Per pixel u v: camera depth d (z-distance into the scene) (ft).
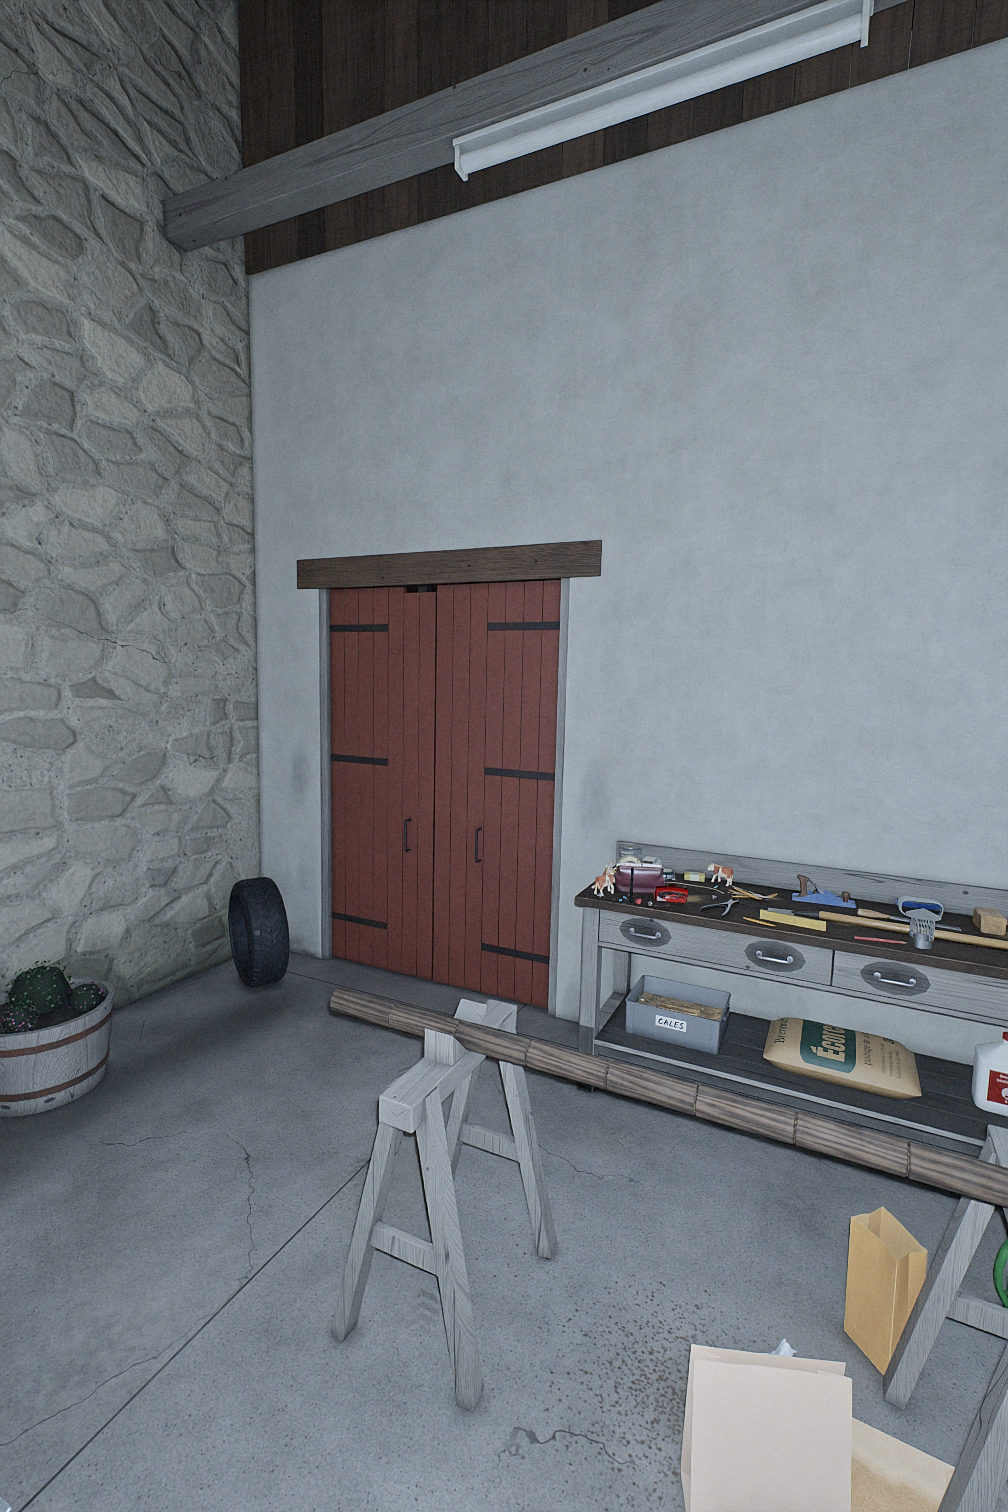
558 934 12.026
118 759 11.849
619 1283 6.870
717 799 10.636
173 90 11.958
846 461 9.471
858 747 9.731
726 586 10.290
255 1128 9.054
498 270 11.369
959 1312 5.522
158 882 12.721
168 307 12.119
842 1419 4.770
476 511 11.946
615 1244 7.336
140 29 11.383
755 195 9.656
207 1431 5.482
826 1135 5.029
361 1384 5.854
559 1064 5.903
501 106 9.183
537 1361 6.078
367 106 12.029
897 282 9.041
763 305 9.735
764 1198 8.043
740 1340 6.320
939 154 8.738
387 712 13.299
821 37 7.698
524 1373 5.973
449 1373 5.959
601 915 9.652
